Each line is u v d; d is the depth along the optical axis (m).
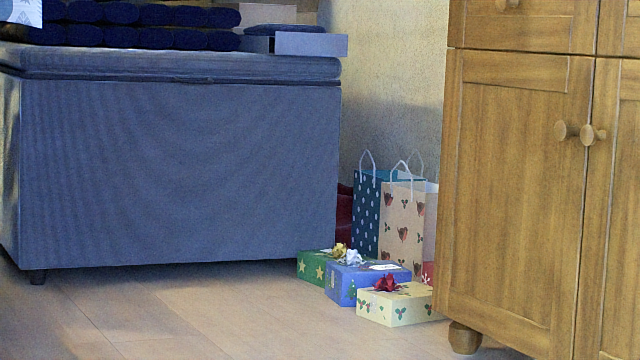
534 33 1.891
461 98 2.111
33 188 2.538
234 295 2.596
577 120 1.789
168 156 2.657
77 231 2.593
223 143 2.708
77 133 2.562
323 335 2.285
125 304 2.467
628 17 1.674
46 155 2.540
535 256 1.906
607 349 1.737
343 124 3.522
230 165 2.723
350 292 2.530
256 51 2.802
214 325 2.325
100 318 2.340
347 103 3.494
